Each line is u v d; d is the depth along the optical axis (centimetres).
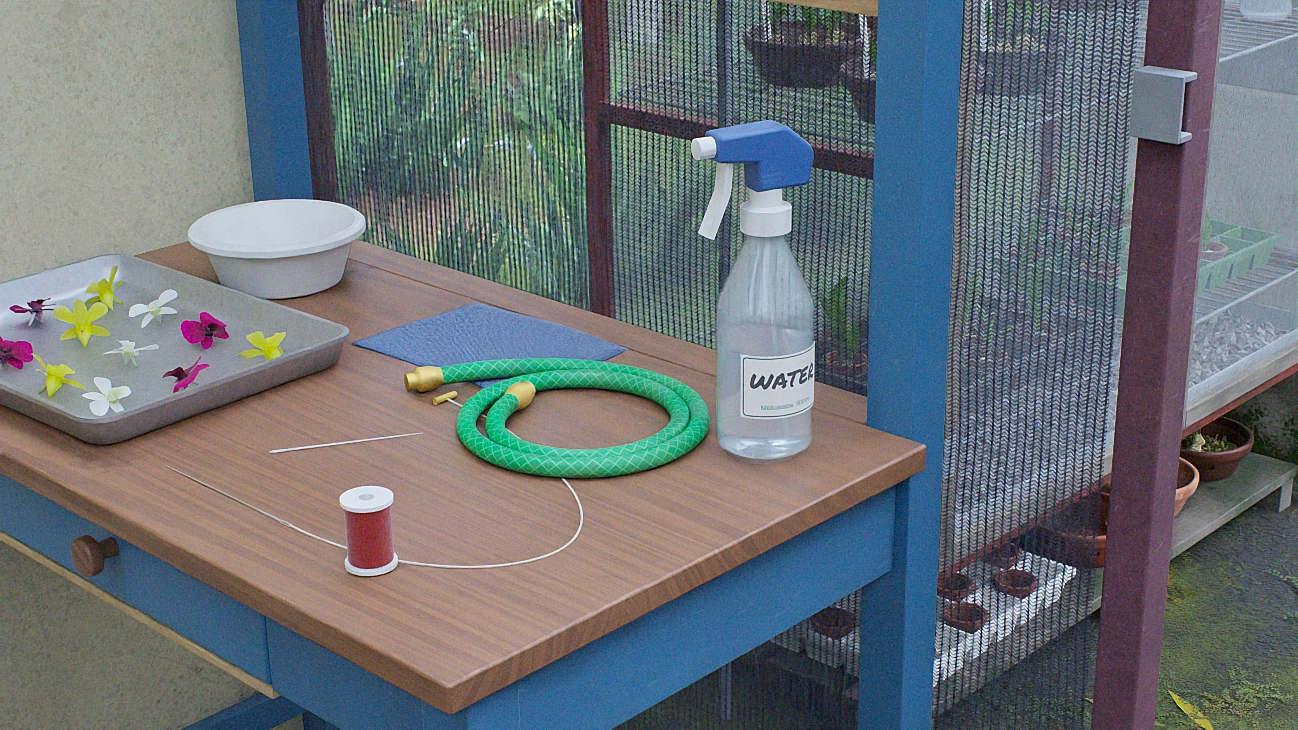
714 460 145.4
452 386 160.6
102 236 195.7
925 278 145.0
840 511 141.0
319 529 135.2
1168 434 150.6
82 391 160.3
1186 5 137.8
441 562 130.1
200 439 150.8
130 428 149.9
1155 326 146.9
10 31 182.9
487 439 145.9
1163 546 154.9
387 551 128.4
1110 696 159.7
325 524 136.0
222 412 156.0
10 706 201.2
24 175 187.6
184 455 147.9
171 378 162.8
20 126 186.0
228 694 222.6
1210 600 277.8
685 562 129.5
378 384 161.3
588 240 187.2
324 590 126.5
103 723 210.5
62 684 205.3
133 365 165.9
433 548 132.1
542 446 144.2
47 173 189.4
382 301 181.4
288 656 134.9
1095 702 161.0
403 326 174.3
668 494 139.8
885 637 156.8
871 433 149.8
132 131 195.3
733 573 138.2
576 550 131.5
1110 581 156.5
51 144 188.9
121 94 193.3
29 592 199.5
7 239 187.9
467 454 147.2
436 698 116.0
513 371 160.9
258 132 199.6
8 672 200.0
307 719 226.1
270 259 179.1
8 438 151.6
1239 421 322.2
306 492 141.1
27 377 163.6
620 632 130.4
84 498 141.4
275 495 140.7
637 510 137.3
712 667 139.1
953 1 138.9
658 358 166.3
